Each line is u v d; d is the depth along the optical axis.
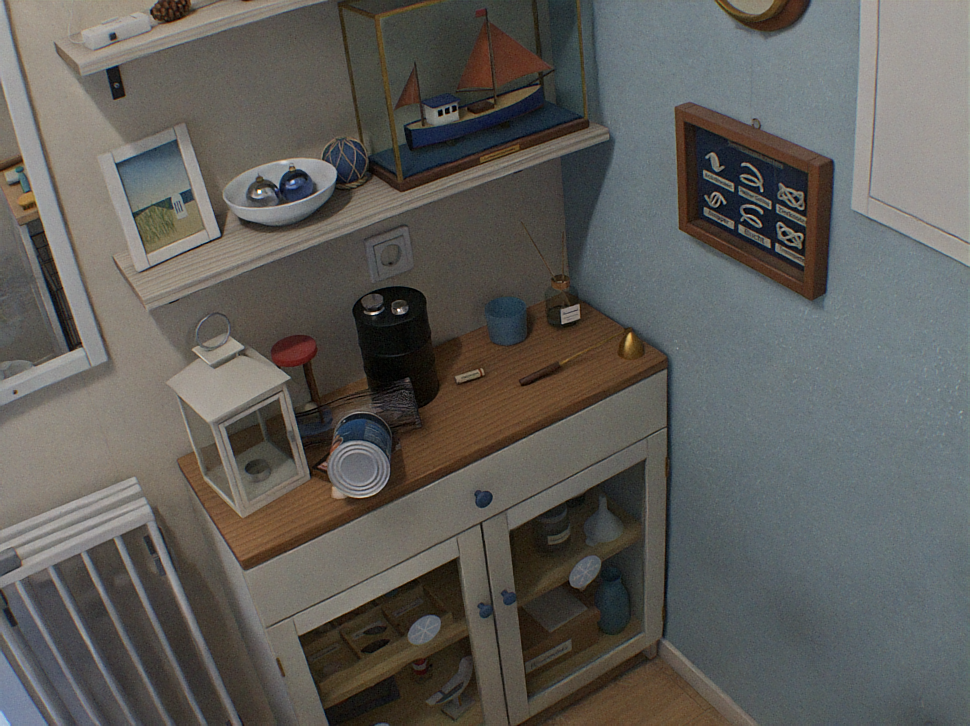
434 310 1.812
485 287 1.849
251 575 1.462
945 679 1.408
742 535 1.763
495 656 1.855
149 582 1.741
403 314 1.609
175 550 1.741
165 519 1.702
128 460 1.613
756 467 1.655
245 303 1.605
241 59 1.420
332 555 1.528
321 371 1.741
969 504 1.256
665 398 1.778
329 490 1.544
